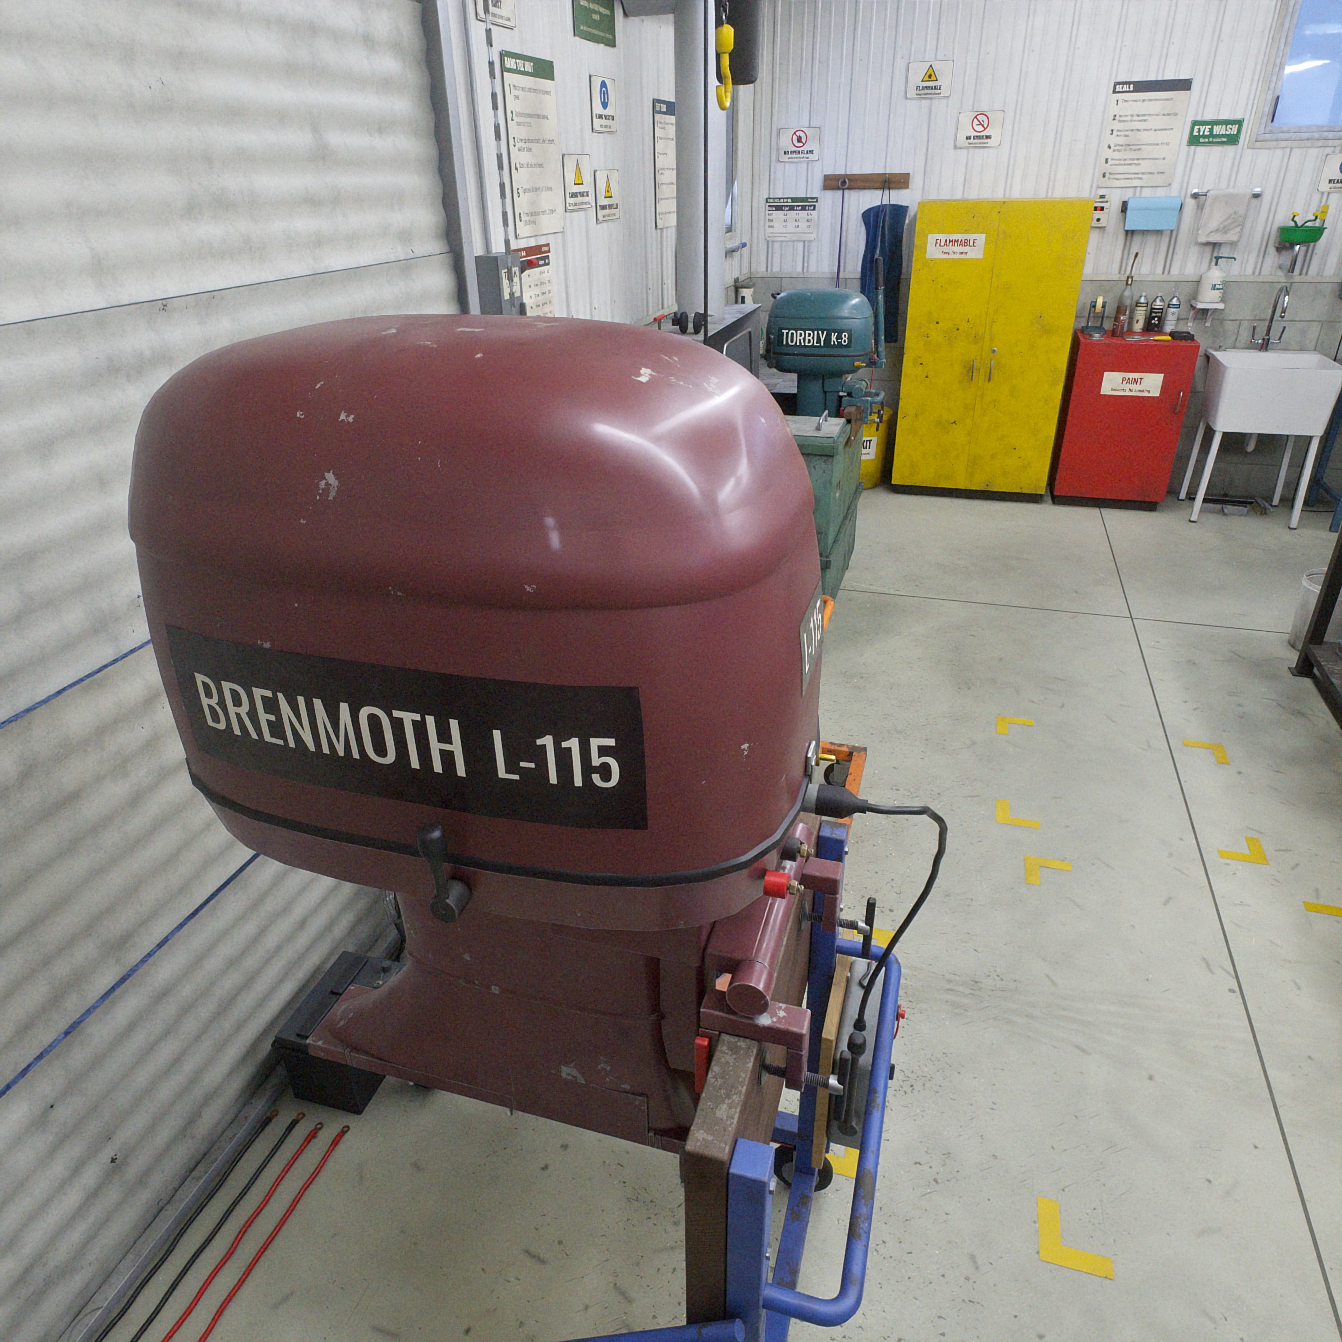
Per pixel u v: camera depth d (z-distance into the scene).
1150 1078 2.130
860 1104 1.443
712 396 0.829
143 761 1.719
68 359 1.490
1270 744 3.332
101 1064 1.693
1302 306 5.250
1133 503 5.579
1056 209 4.986
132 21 1.545
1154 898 2.650
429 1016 1.350
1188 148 5.088
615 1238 1.835
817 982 1.518
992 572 4.784
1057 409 5.422
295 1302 1.743
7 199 1.381
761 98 5.577
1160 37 4.916
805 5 5.307
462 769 0.862
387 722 0.864
